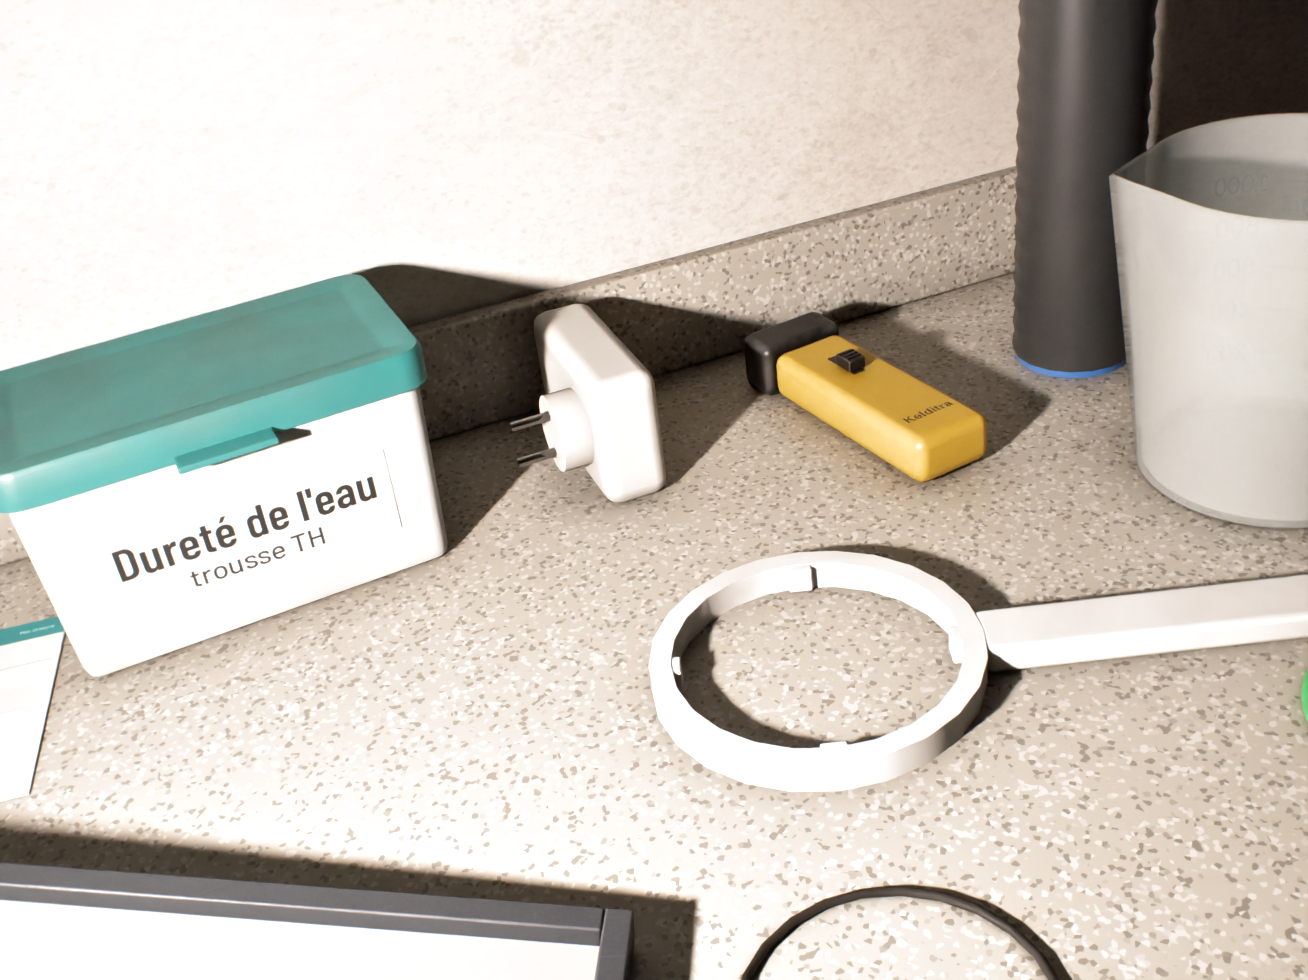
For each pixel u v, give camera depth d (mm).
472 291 711
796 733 505
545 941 421
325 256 675
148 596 573
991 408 687
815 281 769
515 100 675
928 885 439
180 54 610
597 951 418
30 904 431
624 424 628
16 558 671
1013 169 793
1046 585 562
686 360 761
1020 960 411
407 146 665
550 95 680
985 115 778
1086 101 628
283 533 587
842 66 732
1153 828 448
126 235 636
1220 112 839
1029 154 660
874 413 645
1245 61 828
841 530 613
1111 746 481
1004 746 487
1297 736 475
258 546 584
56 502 537
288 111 638
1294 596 519
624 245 731
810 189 758
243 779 519
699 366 763
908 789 475
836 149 753
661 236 737
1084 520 597
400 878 468
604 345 650
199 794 515
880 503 627
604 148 703
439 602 602
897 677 525
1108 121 633
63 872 433
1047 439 657
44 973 410
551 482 677
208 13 607
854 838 459
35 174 610
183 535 567
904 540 600
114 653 578
